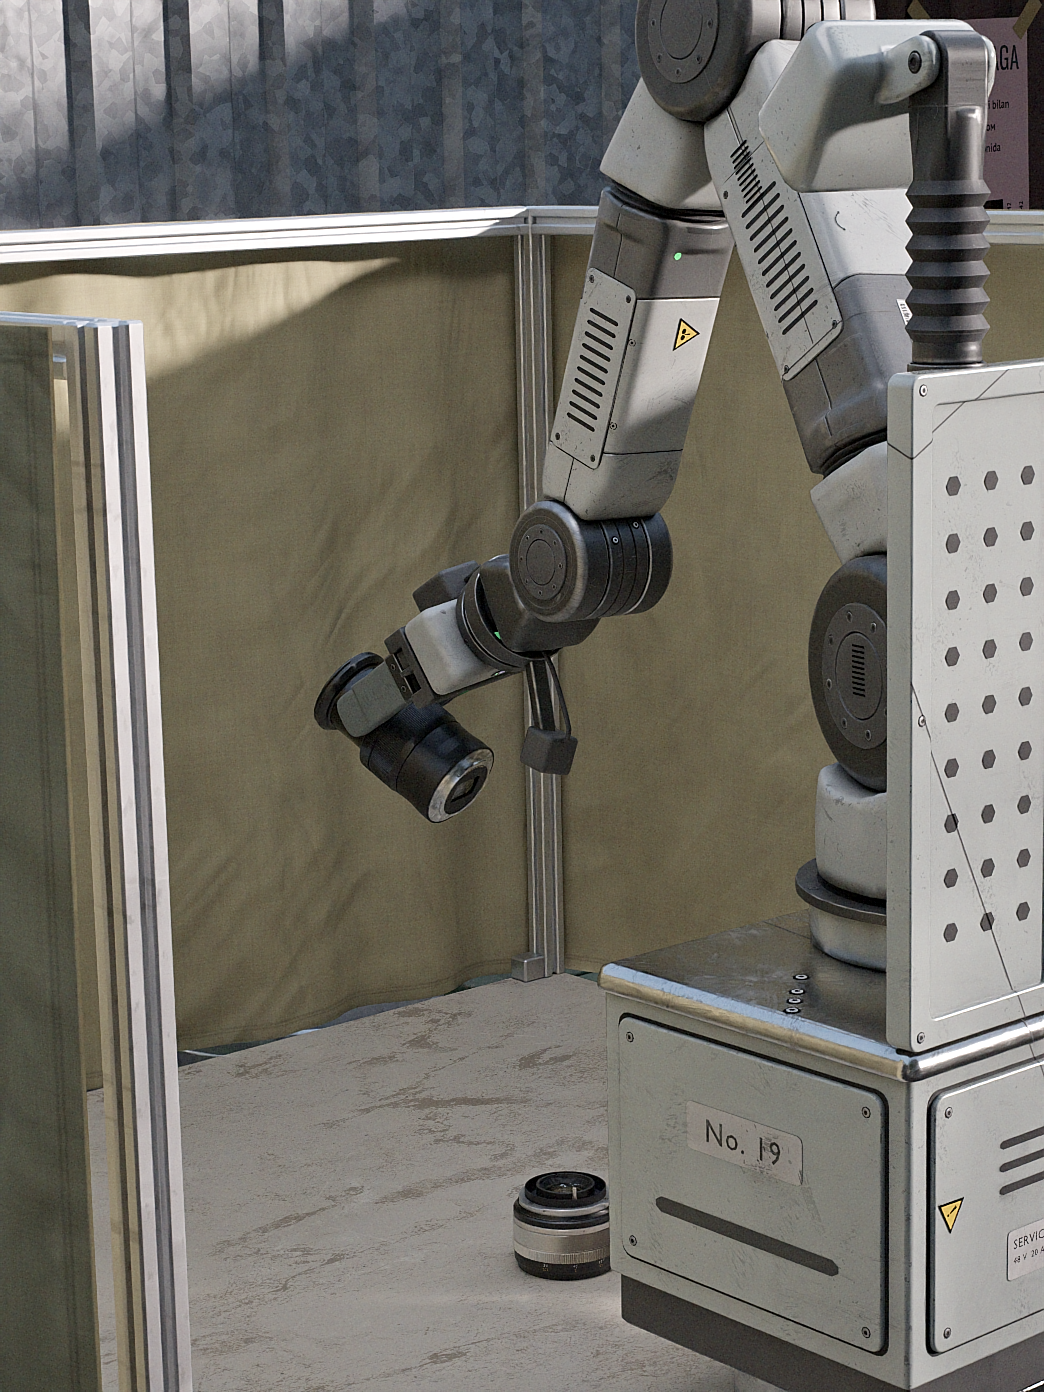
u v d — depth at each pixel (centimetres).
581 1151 188.4
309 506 209.4
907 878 128.4
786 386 149.9
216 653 207.0
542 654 176.8
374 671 182.7
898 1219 132.3
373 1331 161.1
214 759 208.2
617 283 163.0
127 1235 105.1
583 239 216.2
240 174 324.8
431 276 214.1
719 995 139.6
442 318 215.5
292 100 325.8
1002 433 128.9
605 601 169.5
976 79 125.2
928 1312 133.6
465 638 177.2
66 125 309.7
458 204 343.6
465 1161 187.1
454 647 176.9
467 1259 171.0
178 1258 105.2
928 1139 132.0
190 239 196.8
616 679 221.4
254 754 209.2
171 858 208.0
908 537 125.5
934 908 130.0
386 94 334.0
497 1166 186.1
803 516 203.5
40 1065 102.6
